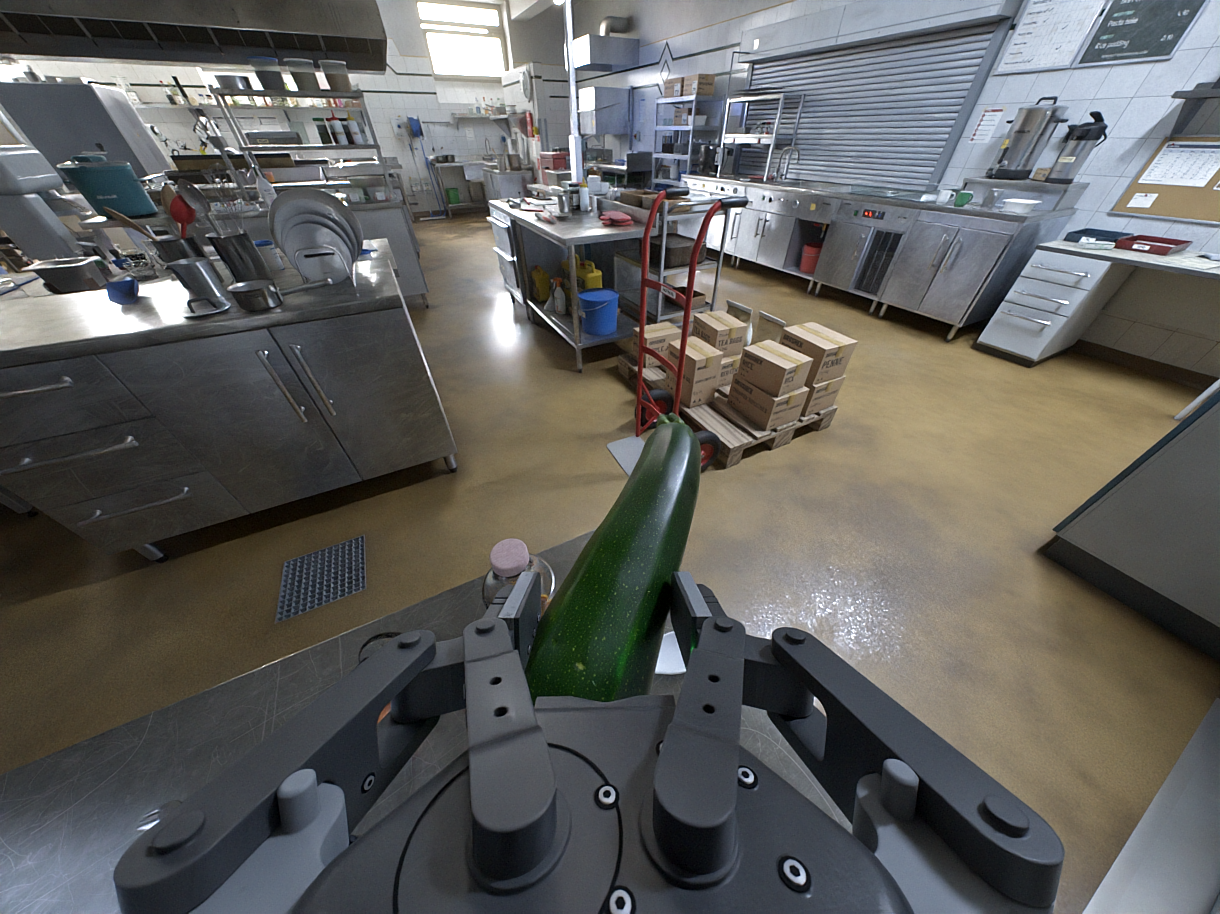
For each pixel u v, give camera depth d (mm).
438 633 447
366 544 1633
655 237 3022
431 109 7221
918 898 54
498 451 2106
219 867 54
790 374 1823
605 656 128
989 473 1951
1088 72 2569
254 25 3520
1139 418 2315
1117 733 1109
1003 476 1934
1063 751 1078
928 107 3298
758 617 1379
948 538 1642
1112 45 2452
